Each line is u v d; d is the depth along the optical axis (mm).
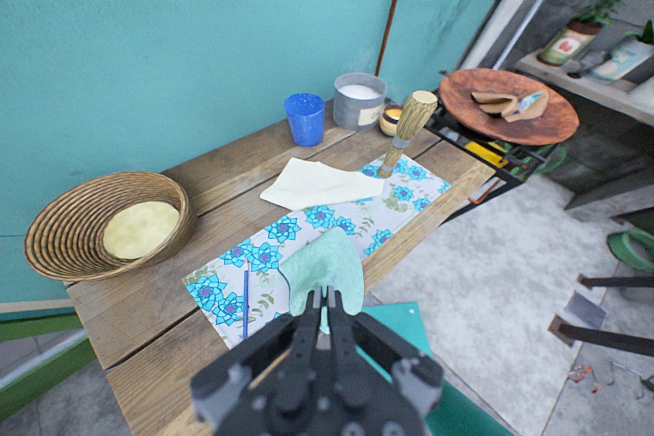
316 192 348
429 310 988
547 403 844
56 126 247
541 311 1020
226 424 66
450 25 610
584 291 1084
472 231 1217
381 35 467
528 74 1005
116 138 295
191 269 292
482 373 879
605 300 1068
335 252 229
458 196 387
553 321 995
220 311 268
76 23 201
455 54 777
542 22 1018
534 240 1215
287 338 119
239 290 282
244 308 265
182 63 277
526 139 529
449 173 414
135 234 299
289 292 272
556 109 607
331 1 339
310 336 102
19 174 259
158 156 353
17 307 409
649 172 1057
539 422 813
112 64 237
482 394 844
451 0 527
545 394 858
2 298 370
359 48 455
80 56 218
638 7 825
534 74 984
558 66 970
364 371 87
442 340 930
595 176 1284
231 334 256
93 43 217
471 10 620
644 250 1231
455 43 712
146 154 338
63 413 739
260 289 284
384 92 416
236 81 341
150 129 314
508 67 1220
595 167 1255
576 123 555
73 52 213
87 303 263
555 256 1173
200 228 323
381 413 70
